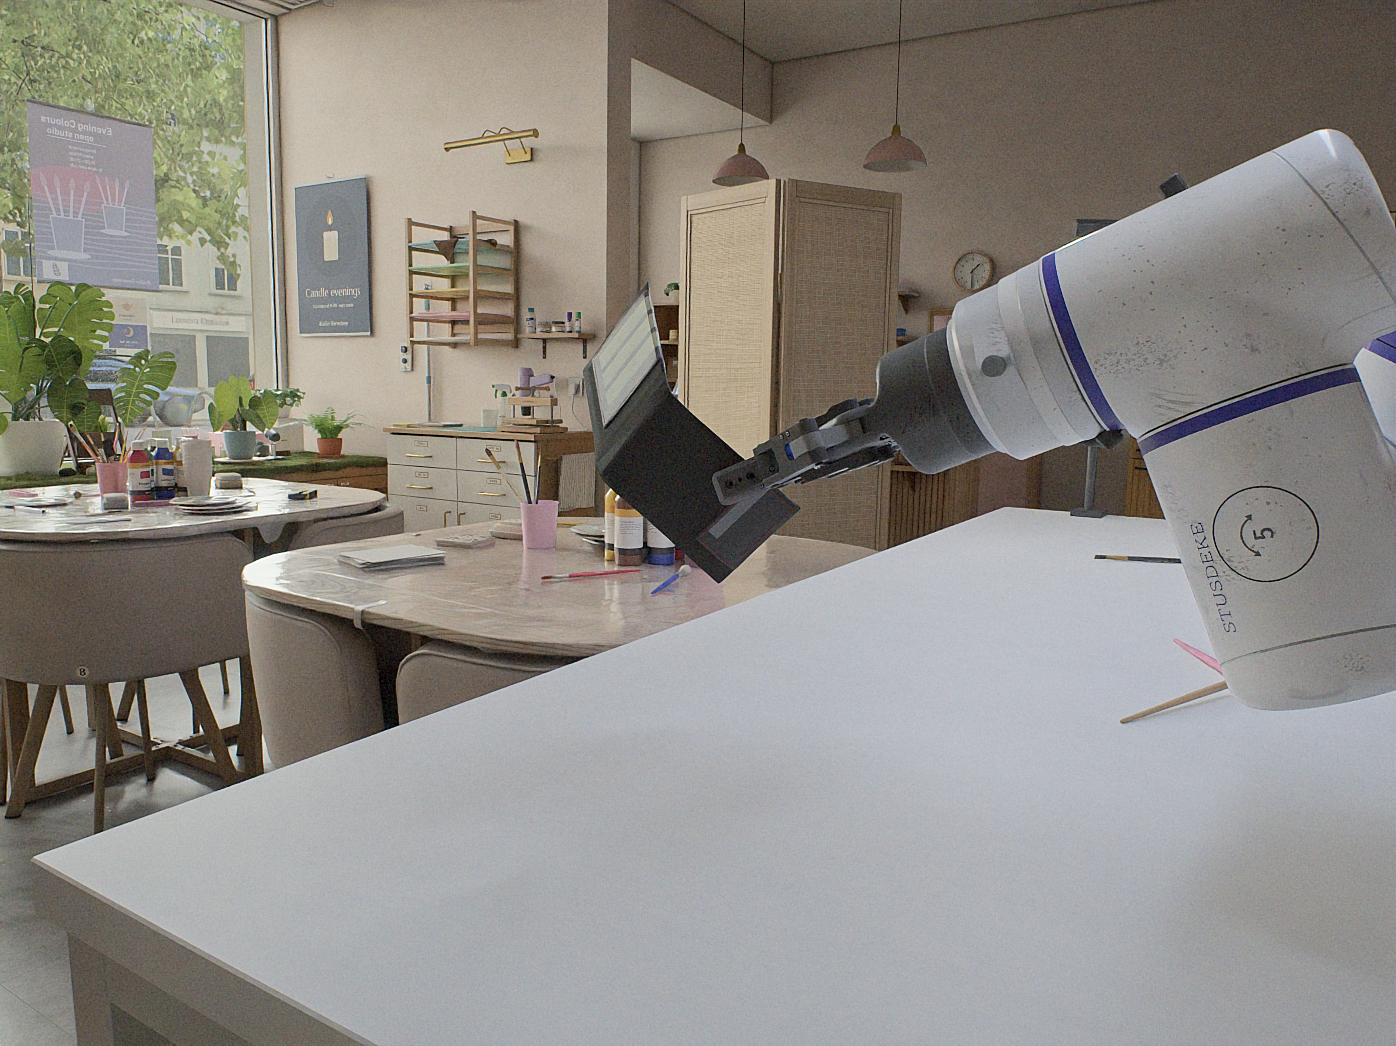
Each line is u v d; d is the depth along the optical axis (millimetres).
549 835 554
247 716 2623
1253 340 441
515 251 4725
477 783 623
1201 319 450
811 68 7526
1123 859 535
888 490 3303
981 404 512
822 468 589
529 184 4656
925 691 827
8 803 2437
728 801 603
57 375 4228
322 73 5325
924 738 716
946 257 7144
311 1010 396
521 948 442
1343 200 418
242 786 611
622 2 4402
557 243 4607
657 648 947
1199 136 6210
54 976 1801
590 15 4373
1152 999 411
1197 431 455
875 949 446
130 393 4551
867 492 3272
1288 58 5910
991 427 517
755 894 493
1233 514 448
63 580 2160
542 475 4310
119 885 488
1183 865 528
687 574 1779
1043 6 6415
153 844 532
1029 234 6823
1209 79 6144
